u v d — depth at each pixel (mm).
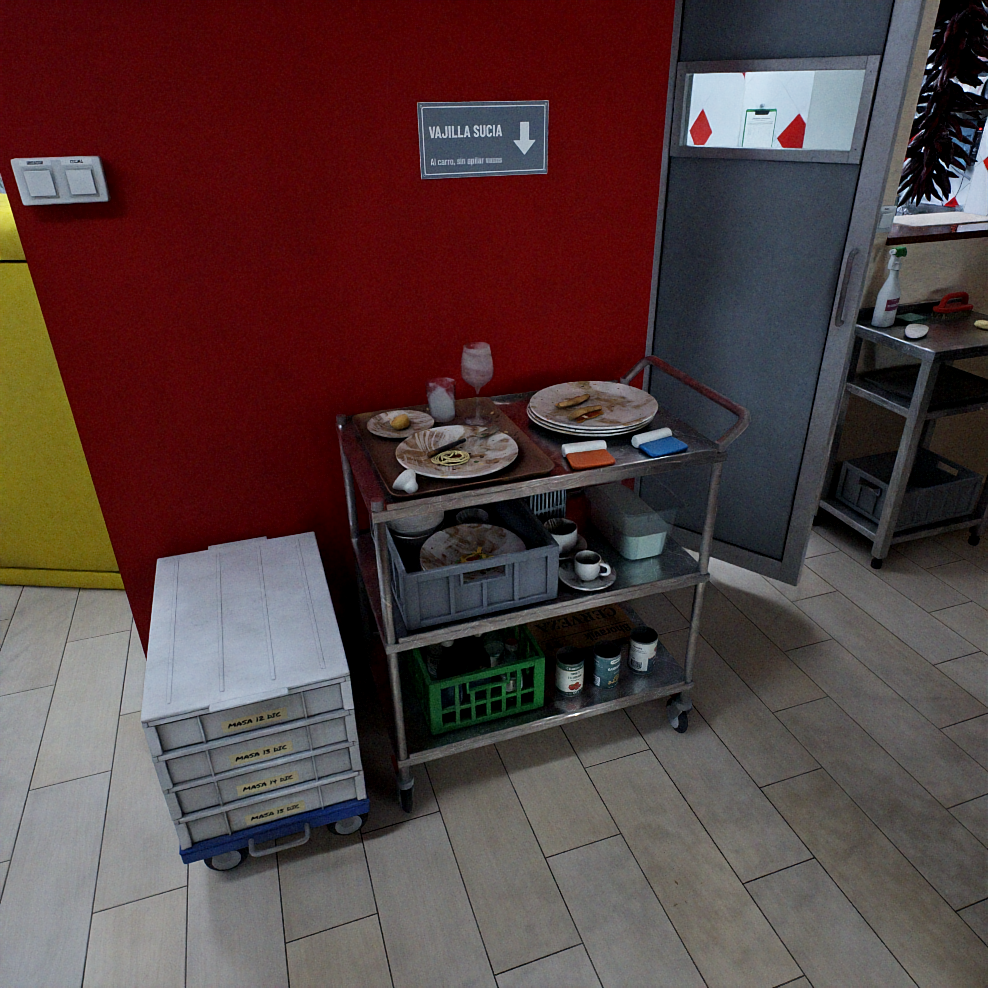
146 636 2053
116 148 1539
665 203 2360
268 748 1564
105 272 1632
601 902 1670
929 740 2074
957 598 2648
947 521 2864
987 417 3225
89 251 1604
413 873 1737
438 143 1733
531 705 1901
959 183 4322
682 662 2368
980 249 2794
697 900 1672
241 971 1547
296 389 1885
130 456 1824
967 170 4262
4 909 1671
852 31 1897
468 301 1930
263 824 1667
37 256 1577
